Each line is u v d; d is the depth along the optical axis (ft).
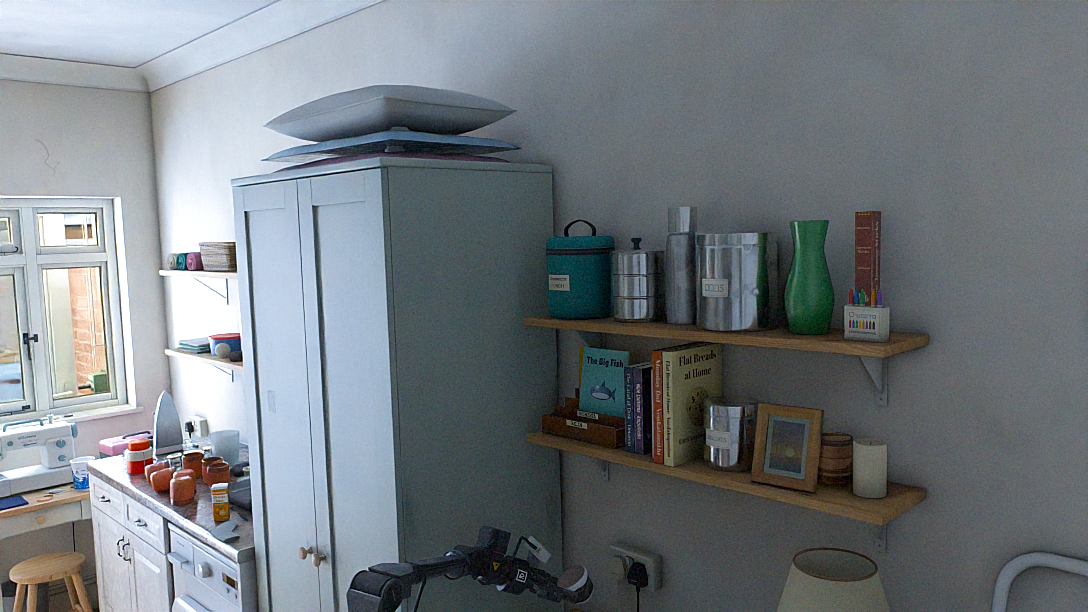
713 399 5.896
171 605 9.793
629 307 6.175
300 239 7.007
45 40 11.603
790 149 5.699
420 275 6.344
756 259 5.433
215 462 10.410
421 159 6.289
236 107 11.740
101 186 13.589
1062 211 4.566
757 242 5.424
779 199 5.791
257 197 7.511
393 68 8.948
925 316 5.143
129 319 13.990
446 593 6.667
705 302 5.592
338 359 6.774
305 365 7.130
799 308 5.225
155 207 14.197
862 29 5.273
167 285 14.212
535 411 7.276
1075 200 4.518
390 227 6.141
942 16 4.925
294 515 7.576
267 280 7.565
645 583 6.770
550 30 7.230
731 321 5.478
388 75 9.025
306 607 7.560
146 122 14.032
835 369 5.599
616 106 6.771
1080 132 4.474
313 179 6.767
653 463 5.963
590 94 6.961
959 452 5.066
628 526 7.067
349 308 6.584
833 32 5.410
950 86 4.926
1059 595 4.738
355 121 6.840
